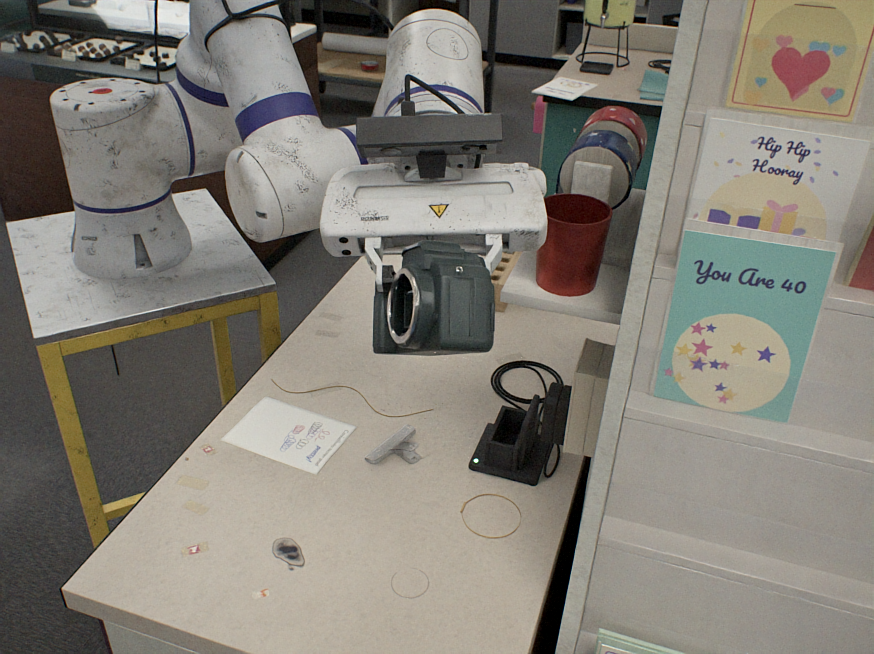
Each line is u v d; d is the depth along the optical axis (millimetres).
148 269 1376
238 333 2945
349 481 1026
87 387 2659
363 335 1302
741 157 734
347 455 1066
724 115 724
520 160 4413
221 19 844
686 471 817
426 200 733
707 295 764
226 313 1358
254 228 835
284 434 1097
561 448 1089
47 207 3344
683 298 772
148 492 1002
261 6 821
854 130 696
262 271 1403
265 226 822
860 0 682
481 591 890
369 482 1026
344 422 1121
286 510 982
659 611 862
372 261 711
